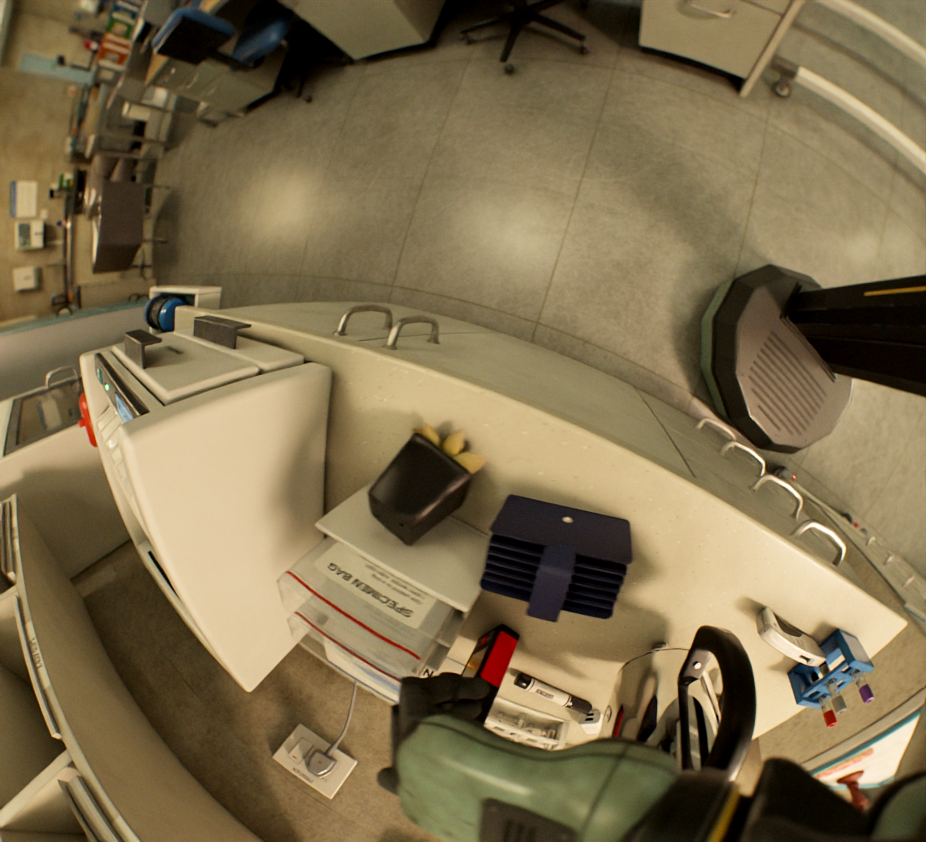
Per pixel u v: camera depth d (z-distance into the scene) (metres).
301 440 0.295
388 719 0.455
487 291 1.035
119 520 0.463
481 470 0.292
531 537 0.233
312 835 0.227
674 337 0.856
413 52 0.559
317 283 1.251
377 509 0.257
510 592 0.245
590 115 0.575
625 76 0.430
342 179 0.978
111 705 0.168
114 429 0.213
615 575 0.216
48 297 1.327
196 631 0.305
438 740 0.105
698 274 0.726
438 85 0.647
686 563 0.249
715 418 0.895
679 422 0.635
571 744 0.454
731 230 0.595
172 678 0.335
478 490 0.301
